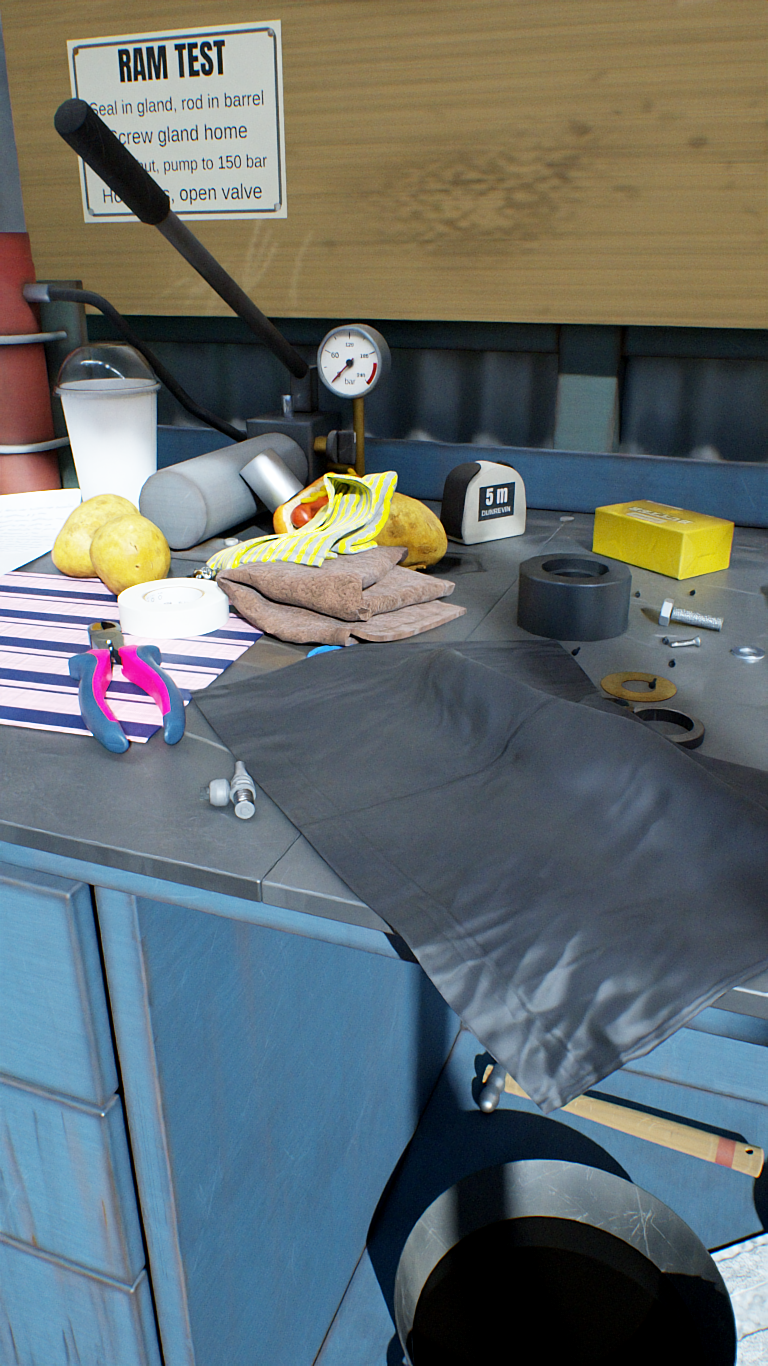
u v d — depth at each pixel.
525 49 0.852
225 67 0.946
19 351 0.926
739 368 0.972
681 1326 0.914
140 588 0.706
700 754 0.510
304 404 1.020
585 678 0.597
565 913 0.383
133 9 0.956
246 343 1.090
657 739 0.459
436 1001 1.148
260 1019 0.675
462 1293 0.946
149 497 0.826
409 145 0.915
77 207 1.054
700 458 1.006
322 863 0.426
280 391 1.150
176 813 0.464
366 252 0.965
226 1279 0.681
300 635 0.650
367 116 0.918
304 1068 0.768
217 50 0.943
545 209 0.894
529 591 0.676
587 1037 0.358
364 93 0.911
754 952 0.366
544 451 0.990
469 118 0.888
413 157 0.917
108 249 1.060
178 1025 0.566
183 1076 0.580
